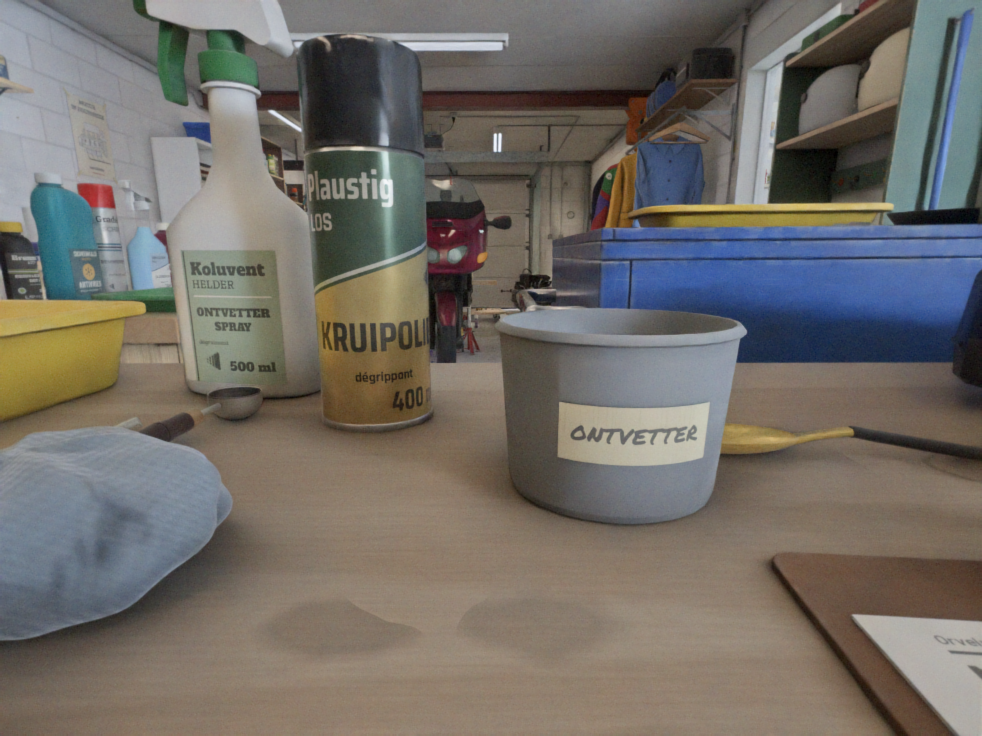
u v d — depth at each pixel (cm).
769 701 12.3
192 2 34.4
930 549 18.6
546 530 19.7
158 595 16.1
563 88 514.0
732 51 373.2
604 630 14.5
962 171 183.3
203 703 12.3
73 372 36.9
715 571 17.2
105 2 344.4
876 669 12.8
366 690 12.6
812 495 22.6
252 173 36.2
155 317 86.5
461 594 16.0
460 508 21.5
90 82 386.3
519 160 658.9
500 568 17.4
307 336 37.5
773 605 15.6
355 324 29.4
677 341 17.9
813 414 34.0
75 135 371.5
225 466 25.8
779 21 312.7
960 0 172.6
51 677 13.1
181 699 12.4
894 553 18.3
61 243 110.0
